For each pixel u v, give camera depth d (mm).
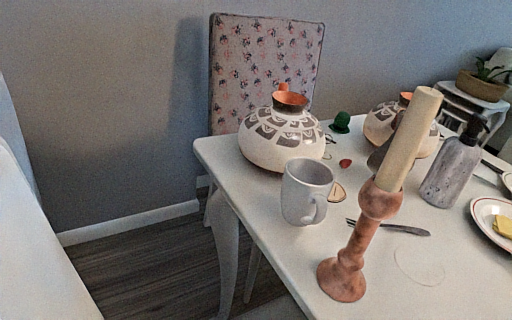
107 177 1227
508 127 2553
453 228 587
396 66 2123
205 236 1457
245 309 1187
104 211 1307
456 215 625
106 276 1201
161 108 1188
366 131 775
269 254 471
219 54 1030
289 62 1179
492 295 460
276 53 1133
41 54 879
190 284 1238
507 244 562
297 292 422
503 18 2561
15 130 874
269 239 489
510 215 641
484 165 848
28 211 267
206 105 1493
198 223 1519
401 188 343
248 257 1395
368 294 432
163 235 1423
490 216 632
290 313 711
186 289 1216
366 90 2092
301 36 1159
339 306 409
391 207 336
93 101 1041
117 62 1015
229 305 990
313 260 468
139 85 1096
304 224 495
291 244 488
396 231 555
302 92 1280
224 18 987
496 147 2663
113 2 909
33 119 963
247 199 561
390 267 481
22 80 889
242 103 1153
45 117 981
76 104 1015
